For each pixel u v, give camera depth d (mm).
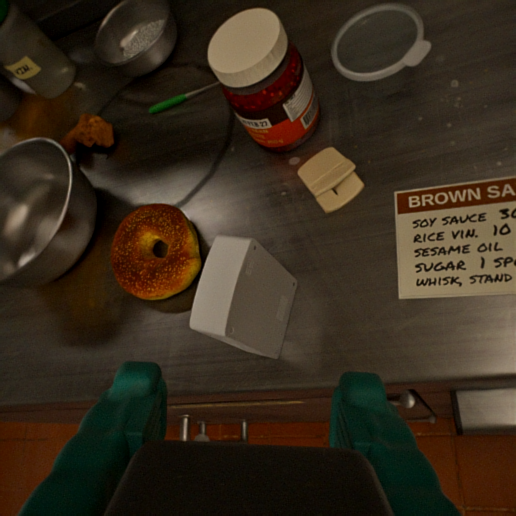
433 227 348
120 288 459
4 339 502
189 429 670
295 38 482
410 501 102
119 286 460
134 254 428
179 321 415
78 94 611
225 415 732
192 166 477
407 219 359
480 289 319
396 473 114
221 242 301
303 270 382
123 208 498
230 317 282
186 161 484
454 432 1054
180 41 561
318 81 448
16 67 575
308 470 53
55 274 464
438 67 398
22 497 1483
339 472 53
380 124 402
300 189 412
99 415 136
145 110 541
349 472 53
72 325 468
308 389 350
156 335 420
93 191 489
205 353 393
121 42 587
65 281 495
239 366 376
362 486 50
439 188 357
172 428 1351
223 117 484
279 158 434
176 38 547
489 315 313
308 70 459
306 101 391
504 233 326
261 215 420
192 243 421
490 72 376
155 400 146
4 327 509
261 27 349
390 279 349
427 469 116
